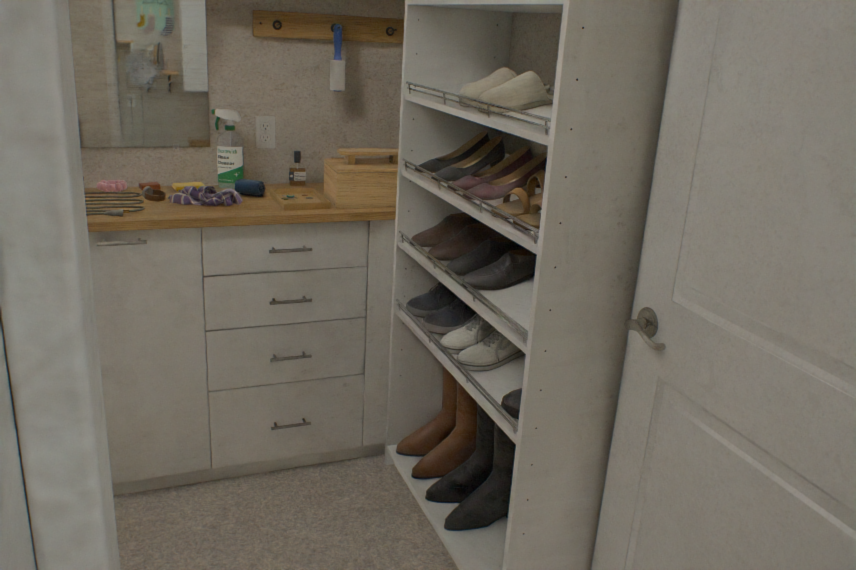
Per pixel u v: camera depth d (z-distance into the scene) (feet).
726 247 4.519
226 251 7.401
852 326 3.747
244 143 8.597
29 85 0.318
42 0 0.311
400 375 8.435
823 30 3.781
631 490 5.569
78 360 0.364
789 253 4.083
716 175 4.554
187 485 8.152
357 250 7.916
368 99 8.969
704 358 4.752
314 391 8.267
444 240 7.598
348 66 8.754
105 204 7.430
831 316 3.859
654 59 4.948
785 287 4.125
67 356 0.361
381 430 8.760
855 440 3.765
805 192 3.957
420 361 8.473
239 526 7.553
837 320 3.827
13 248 0.336
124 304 7.196
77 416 0.372
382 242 7.993
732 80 4.379
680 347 4.958
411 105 7.465
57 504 0.383
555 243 5.126
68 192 0.341
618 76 4.888
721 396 4.633
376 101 9.013
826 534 3.973
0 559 0.306
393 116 9.152
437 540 7.535
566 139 4.895
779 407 4.211
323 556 7.207
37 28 0.313
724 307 4.605
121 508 7.701
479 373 6.642
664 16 4.871
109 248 6.979
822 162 3.846
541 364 5.420
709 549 4.831
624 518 5.674
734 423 4.545
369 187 7.841
